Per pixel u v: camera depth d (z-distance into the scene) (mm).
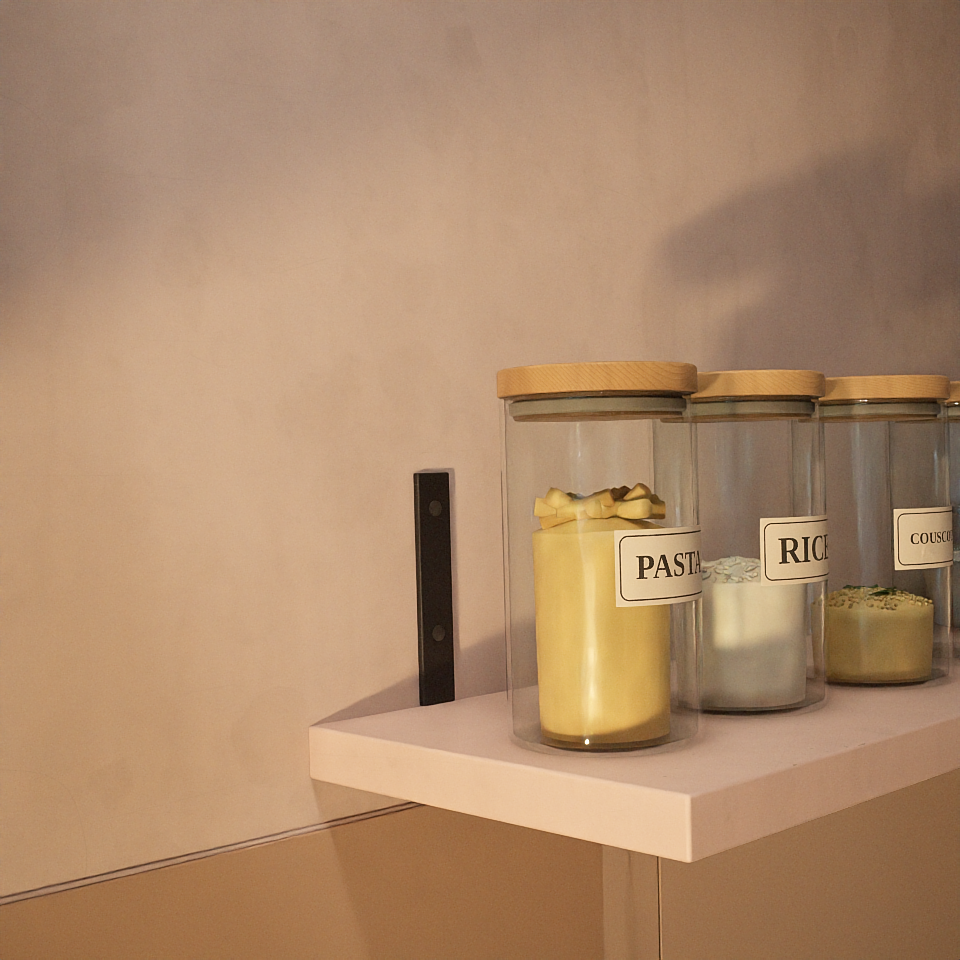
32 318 642
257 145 729
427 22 811
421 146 807
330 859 751
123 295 675
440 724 742
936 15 1225
